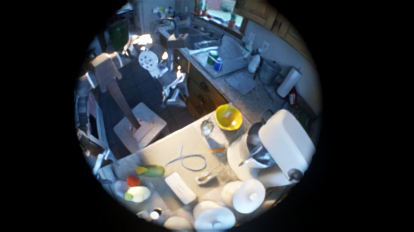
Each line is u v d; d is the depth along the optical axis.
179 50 1.104
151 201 0.384
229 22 1.049
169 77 0.320
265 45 0.909
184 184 0.420
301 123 0.632
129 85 1.922
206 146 0.579
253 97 0.817
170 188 0.438
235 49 0.949
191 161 0.527
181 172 0.491
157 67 0.286
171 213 0.364
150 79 2.053
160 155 0.524
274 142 0.308
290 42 0.478
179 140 0.581
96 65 0.380
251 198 0.280
